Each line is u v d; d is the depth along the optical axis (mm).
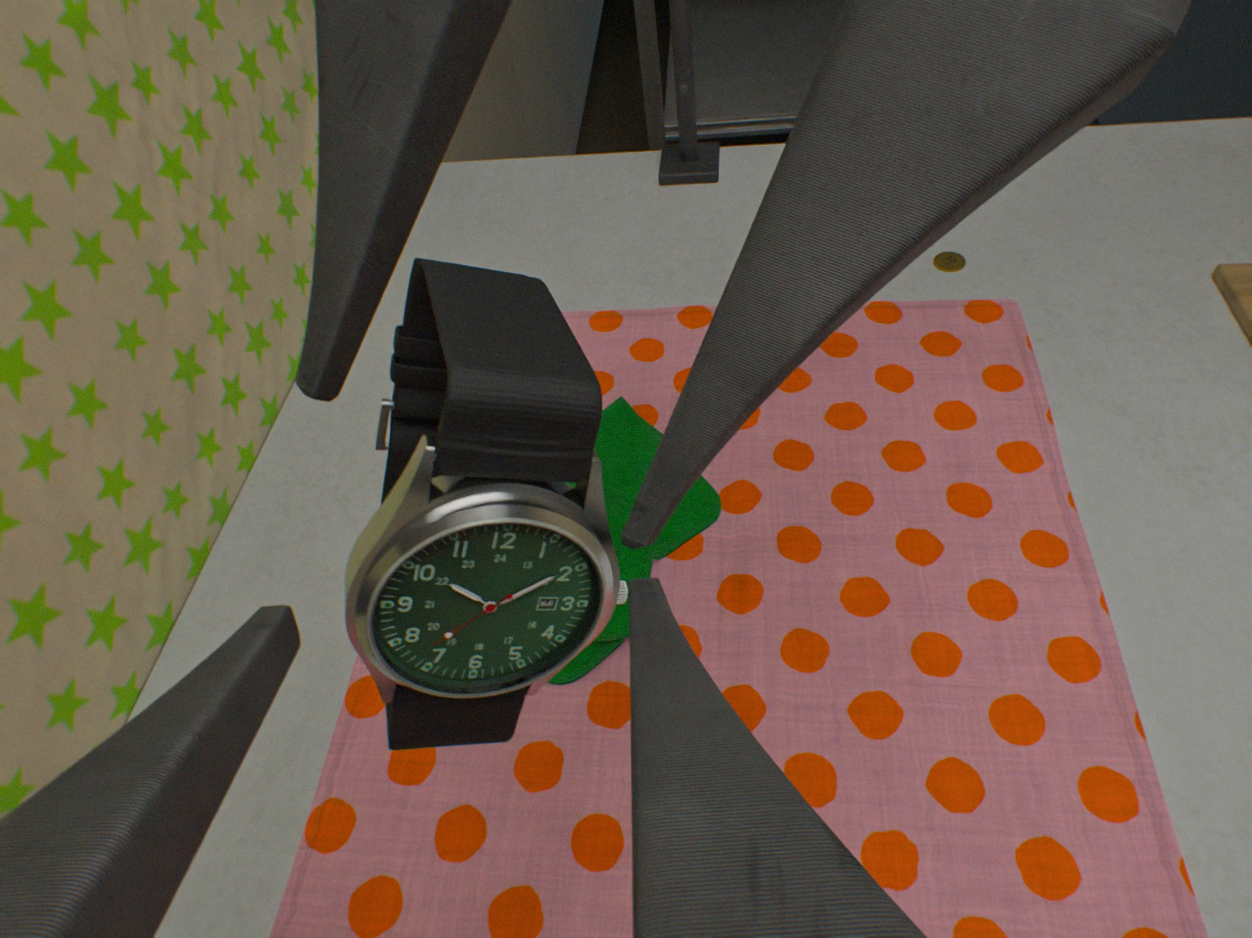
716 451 116
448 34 121
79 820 72
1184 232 684
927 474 552
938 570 504
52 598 447
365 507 588
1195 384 578
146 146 519
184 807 79
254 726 94
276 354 660
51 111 448
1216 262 657
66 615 456
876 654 473
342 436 637
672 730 77
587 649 491
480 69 132
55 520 449
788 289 109
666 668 86
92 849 69
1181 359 595
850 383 613
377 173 122
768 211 109
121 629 496
